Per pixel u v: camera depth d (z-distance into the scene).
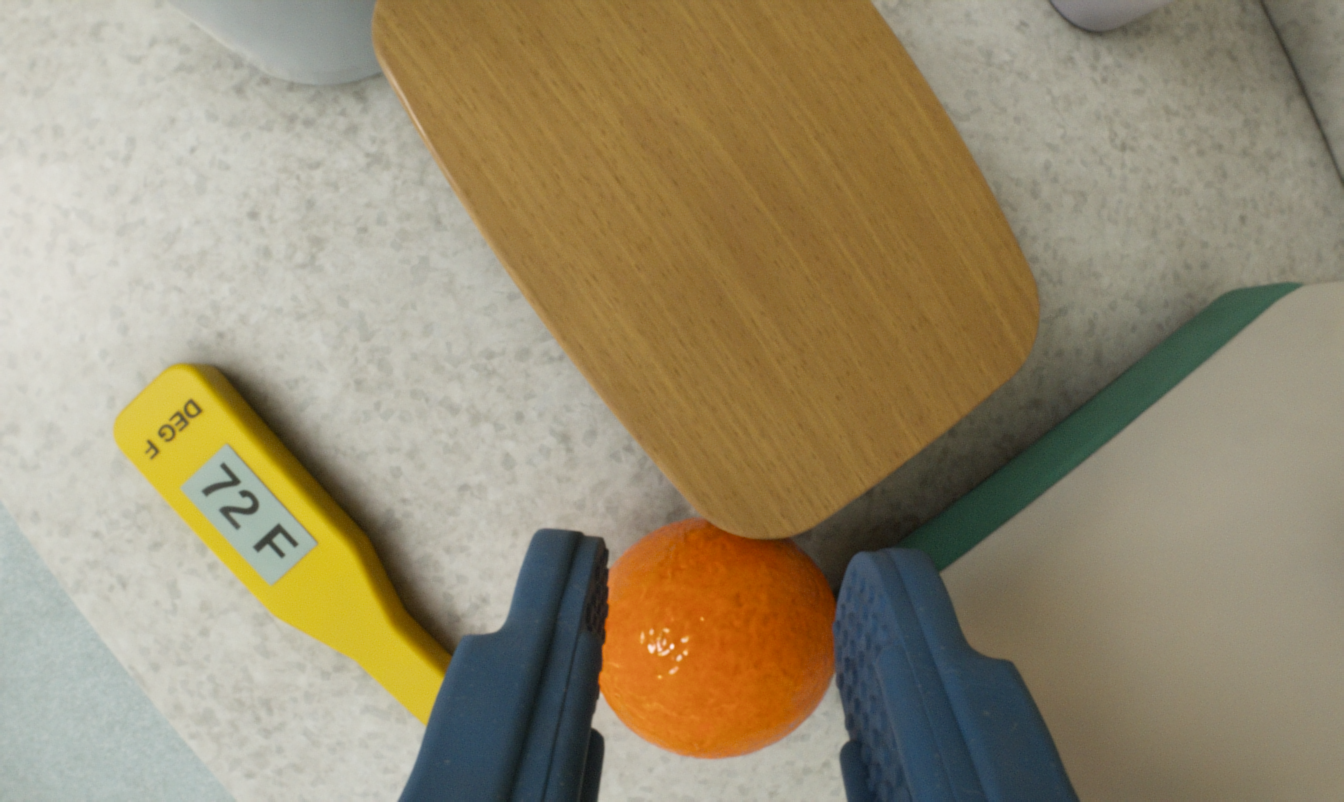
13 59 0.178
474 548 0.215
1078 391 0.246
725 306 0.158
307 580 0.191
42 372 0.187
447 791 0.052
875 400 0.166
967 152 0.166
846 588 0.099
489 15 0.145
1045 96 0.236
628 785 0.228
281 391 0.201
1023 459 0.220
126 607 0.197
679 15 0.152
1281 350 0.169
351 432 0.206
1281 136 0.257
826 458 0.165
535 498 0.217
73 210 0.186
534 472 0.216
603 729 0.225
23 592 0.969
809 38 0.157
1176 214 0.249
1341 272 0.268
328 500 0.200
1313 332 0.166
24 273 0.184
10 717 0.975
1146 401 0.203
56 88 0.182
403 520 0.210
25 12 0.178
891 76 0.161
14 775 0.980
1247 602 0.105
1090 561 0.144
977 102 0.232
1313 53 0.244
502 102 0.147
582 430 0.218
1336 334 0.158
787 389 0.162
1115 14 0.219
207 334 0.196
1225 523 0.126
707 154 0.155
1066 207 0.240
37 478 0.189
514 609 0.076
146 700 1.015
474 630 0.216
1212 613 0.108
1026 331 0.172
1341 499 0.110
